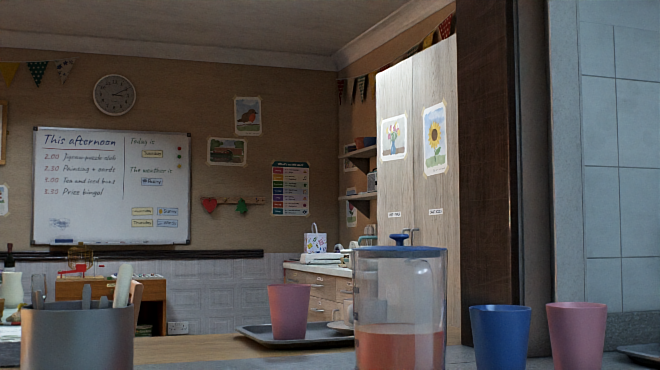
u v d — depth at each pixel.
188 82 5.366
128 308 0.652
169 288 5.223
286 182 5.577
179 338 1.323
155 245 5.208
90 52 5.130
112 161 5.130
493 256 1.147
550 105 1.128
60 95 5.048
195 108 5.372
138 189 5.180
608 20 1.200
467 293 1.220
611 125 1.187
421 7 4.346
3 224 4.867
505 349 0.856
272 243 5.508
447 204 3.001
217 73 5.446
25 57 4.983
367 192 4.830
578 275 1.042
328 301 4.191
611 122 1.187
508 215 1.110
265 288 5.467
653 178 1.211
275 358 1.107
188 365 1.047
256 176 5.499
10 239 4.877
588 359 0.883
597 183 1.169
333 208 5.696
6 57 4.940
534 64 1.134
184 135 5.318
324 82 5.738
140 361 1.079
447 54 3.023
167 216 5.238
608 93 1.189
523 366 0.868
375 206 5.029
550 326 0.913
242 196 5.452
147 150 5.216
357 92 5.387
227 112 5.453
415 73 3.304
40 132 4.975
